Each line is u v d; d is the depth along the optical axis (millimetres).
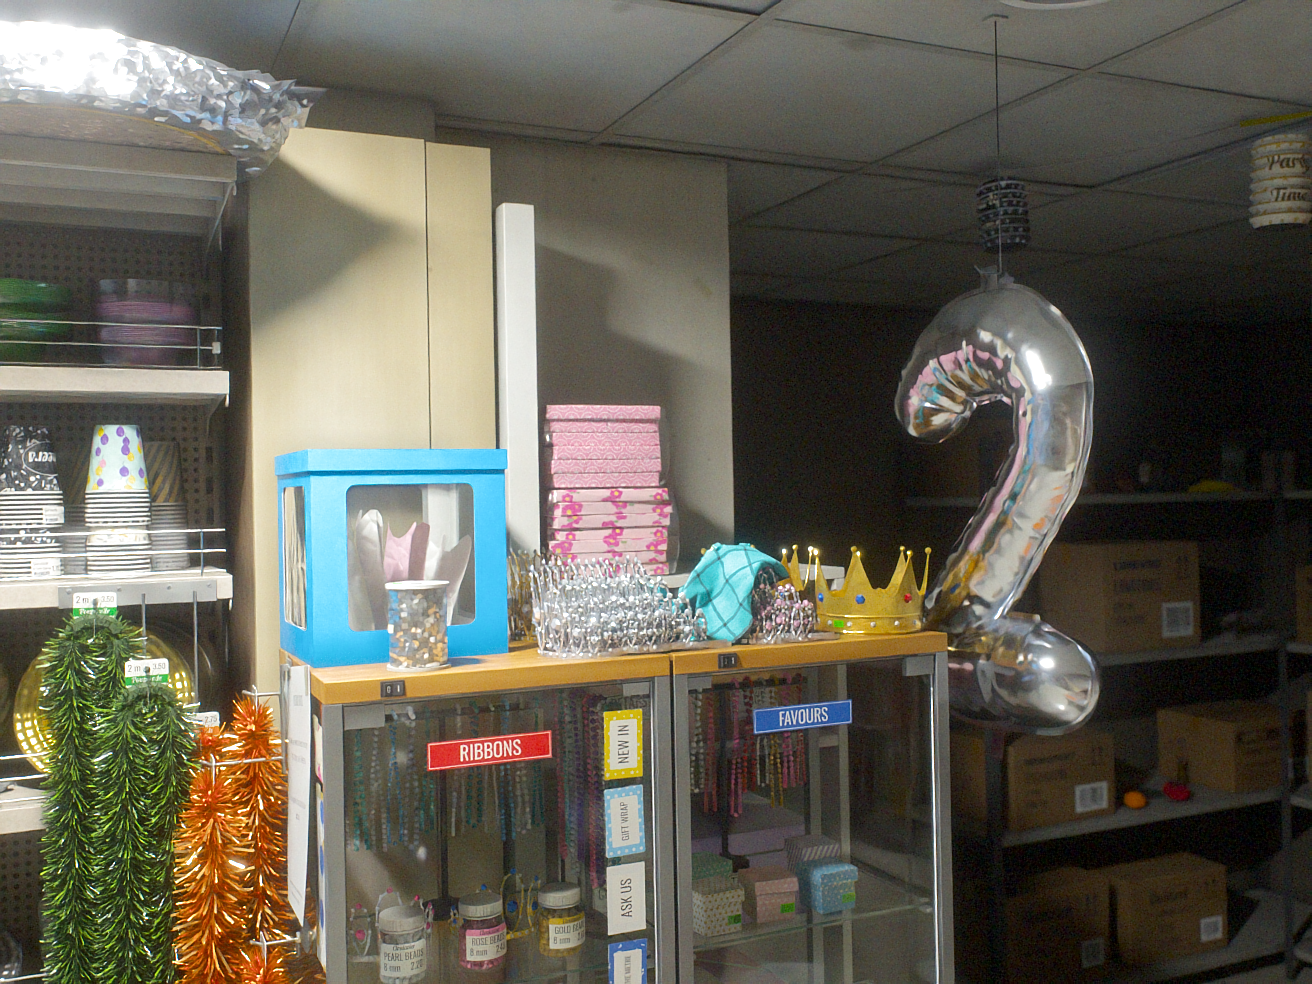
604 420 1932
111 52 1331
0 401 1778
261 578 1713
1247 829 5209
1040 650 1610
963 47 1878
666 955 1523
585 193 2365
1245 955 4500
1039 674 1596
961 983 4262
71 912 1547
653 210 2424
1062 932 4215
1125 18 1773
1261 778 4629
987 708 1705
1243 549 5226
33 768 1812
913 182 2682
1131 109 2206
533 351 1857
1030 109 2193
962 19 1765
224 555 2081
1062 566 4521
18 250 1897
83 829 1555
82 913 1554
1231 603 5191
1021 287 1688
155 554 1843
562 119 2199
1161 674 5019
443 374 1827
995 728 1750
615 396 2384
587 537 1909
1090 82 2052
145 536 1696
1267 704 4949
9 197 1664
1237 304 4637
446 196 1833
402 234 1803
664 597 1685
